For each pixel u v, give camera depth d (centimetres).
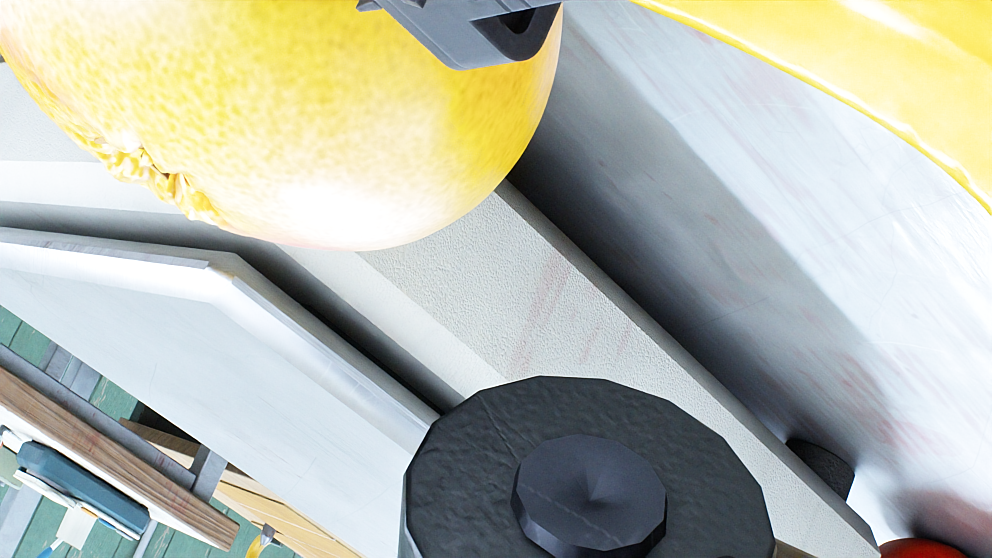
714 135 36.0
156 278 38.0
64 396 209.6
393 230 26.9
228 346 39.4
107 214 42.9
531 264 40.8
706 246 41.8
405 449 39.6
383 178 25.2
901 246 36.1
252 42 23.3
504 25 19.1
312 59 23.5
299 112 23.9
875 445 48.6
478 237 39.6
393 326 38.8
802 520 48.2
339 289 37.9
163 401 54.0
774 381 48.2
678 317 47.5
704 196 39.1
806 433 50.9
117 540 429.4
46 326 52.5
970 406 42.2
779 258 40.1
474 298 39.6
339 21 23.3
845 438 49.5
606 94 36.9
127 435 216.1
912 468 48.7
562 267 41.4
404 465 41.5
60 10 23.8
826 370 45.2
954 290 36.7
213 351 41.0
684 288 45.2
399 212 26.2
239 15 23.2
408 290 38.3
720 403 45.6
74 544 240.5
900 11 21.4
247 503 274.4
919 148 22.6
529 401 5.2
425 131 24.8
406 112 24.4
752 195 37.7
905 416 45.2
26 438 225.9
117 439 215.1
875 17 21.5
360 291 38.0
